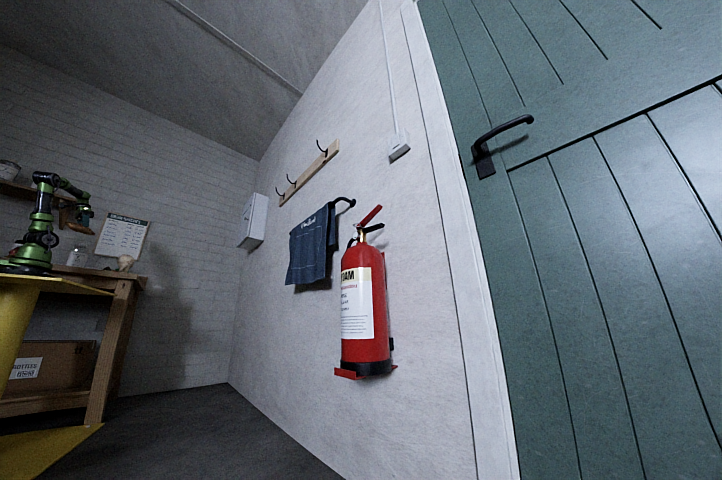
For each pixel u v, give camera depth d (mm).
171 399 1402
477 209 541
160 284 1727
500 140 529
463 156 599
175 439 889
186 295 1844
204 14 1298
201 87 1768
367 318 557
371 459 617
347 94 1224
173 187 1956
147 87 1706
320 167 1261
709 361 246
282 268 1407
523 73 520
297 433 927
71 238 1383
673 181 304
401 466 543
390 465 567
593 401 328
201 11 1281
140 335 1551
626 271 332
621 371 311
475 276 498
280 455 809
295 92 1881
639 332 306
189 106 1923
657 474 255
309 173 1335
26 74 1339
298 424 934
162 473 658
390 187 796
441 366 528
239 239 1920
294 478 676
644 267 316
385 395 631
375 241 798
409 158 753
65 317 1277
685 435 246
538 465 351
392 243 734
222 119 2093
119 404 1242
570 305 381
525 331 417
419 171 708
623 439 290
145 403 1296
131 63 1513
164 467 690
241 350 1747
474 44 650
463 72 650
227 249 2198
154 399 1381
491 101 575
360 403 695
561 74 454
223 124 2149
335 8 1335
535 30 512
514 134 505
